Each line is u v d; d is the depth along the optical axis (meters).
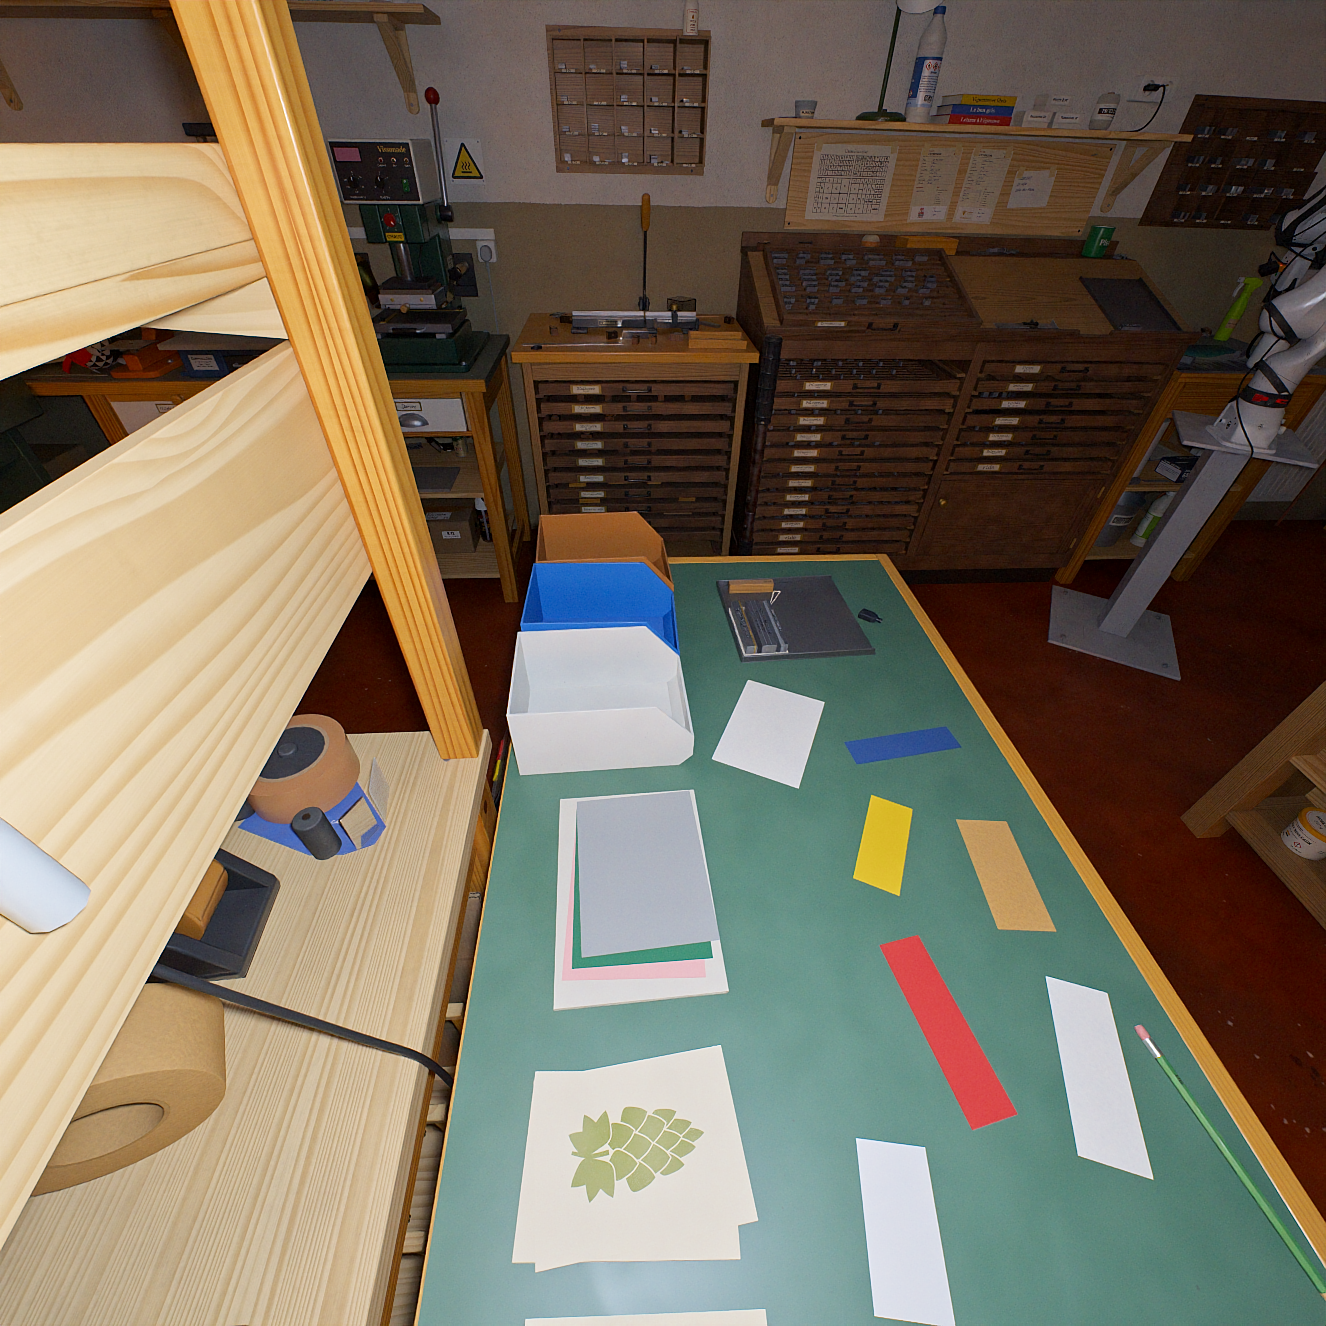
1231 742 1.928
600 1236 0.381
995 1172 0.415
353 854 0.592
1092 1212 0.399
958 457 2.291
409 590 0.526
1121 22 1.837
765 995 0.501
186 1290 0.363
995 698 2.064
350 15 1.635
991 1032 0.482
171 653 0.282
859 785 0.669
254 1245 0.380
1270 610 2.503
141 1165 0.408
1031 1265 0.379
